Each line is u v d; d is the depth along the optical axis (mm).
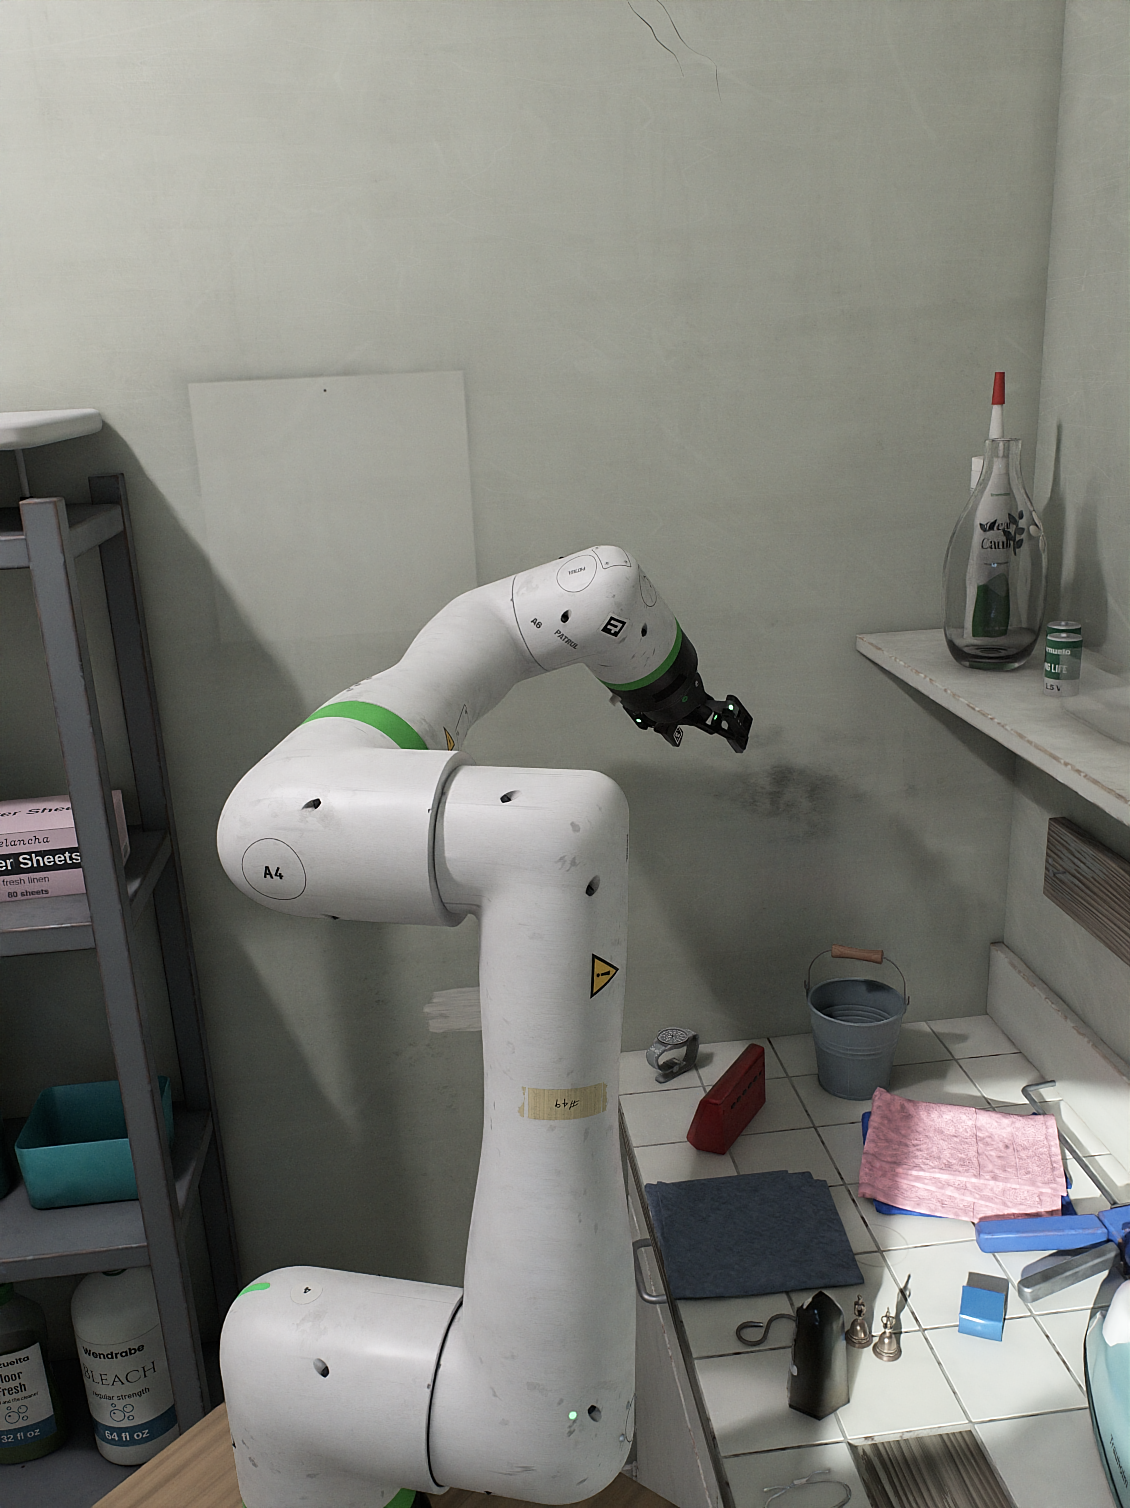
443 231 1365
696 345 1432
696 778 1587
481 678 1155
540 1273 844
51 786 1491
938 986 1719
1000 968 1681
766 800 1608
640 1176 1436
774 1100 1566
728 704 1377
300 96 1310
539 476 1454
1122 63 1276
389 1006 1629
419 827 835
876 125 1386
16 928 1240
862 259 1426
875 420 1481
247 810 870
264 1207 1694
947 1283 1251
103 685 1464
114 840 1234
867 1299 1235
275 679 1486
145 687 1435
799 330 1441
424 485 1441
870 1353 1169
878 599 1547
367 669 1496
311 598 1463
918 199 1414
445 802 848
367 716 961
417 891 843
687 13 1331
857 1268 1268
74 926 1244
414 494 1443
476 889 844
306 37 1295
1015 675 1332
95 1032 1590
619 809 847
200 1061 1580
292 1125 1663
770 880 1642
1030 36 1378
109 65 1281
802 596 1534
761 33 1345
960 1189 1350
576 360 1421
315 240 1352
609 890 842
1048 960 1586
